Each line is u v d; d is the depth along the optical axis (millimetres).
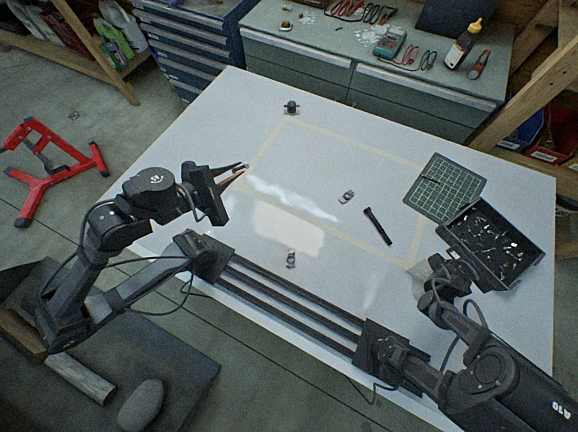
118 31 1877
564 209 1251
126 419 1034
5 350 1253
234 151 929
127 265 1467
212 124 990
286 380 1217
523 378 233
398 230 789
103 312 488
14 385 1153
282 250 758
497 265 734
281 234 782
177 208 425
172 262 563
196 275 698
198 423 1142
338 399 1184
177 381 1203
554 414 221
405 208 824
